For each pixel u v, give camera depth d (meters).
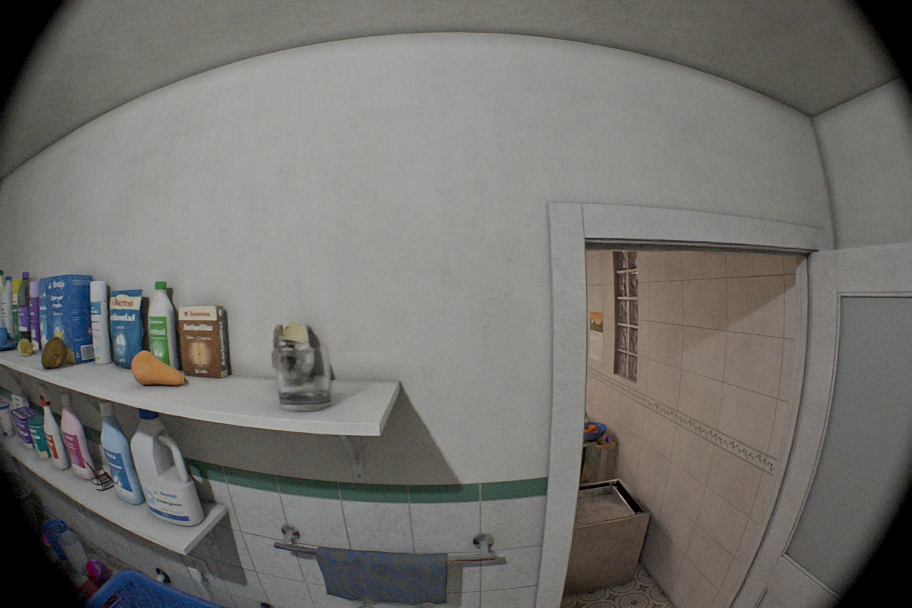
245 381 0.659
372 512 0.720
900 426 0.356
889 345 0.447
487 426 0.733
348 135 0.724
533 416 0.737
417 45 0.732
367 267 0.725
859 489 0.441
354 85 0.725
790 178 0.779
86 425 0.677
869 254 0.522
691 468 1.650
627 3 0.568
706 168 0.761
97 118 0.683
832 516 0.510
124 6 0.340
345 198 0.724
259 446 0.710
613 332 2.859
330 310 0.721
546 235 0.741
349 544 0.717
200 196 0.707
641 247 0.795
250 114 0.714
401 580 0.641
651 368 2.236
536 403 0.738
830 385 0.664
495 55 0.739
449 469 0.729
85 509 0.663
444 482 0.728
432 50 0.733
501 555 0.732
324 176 0.722
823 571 0.439
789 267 1.056
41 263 0.668
